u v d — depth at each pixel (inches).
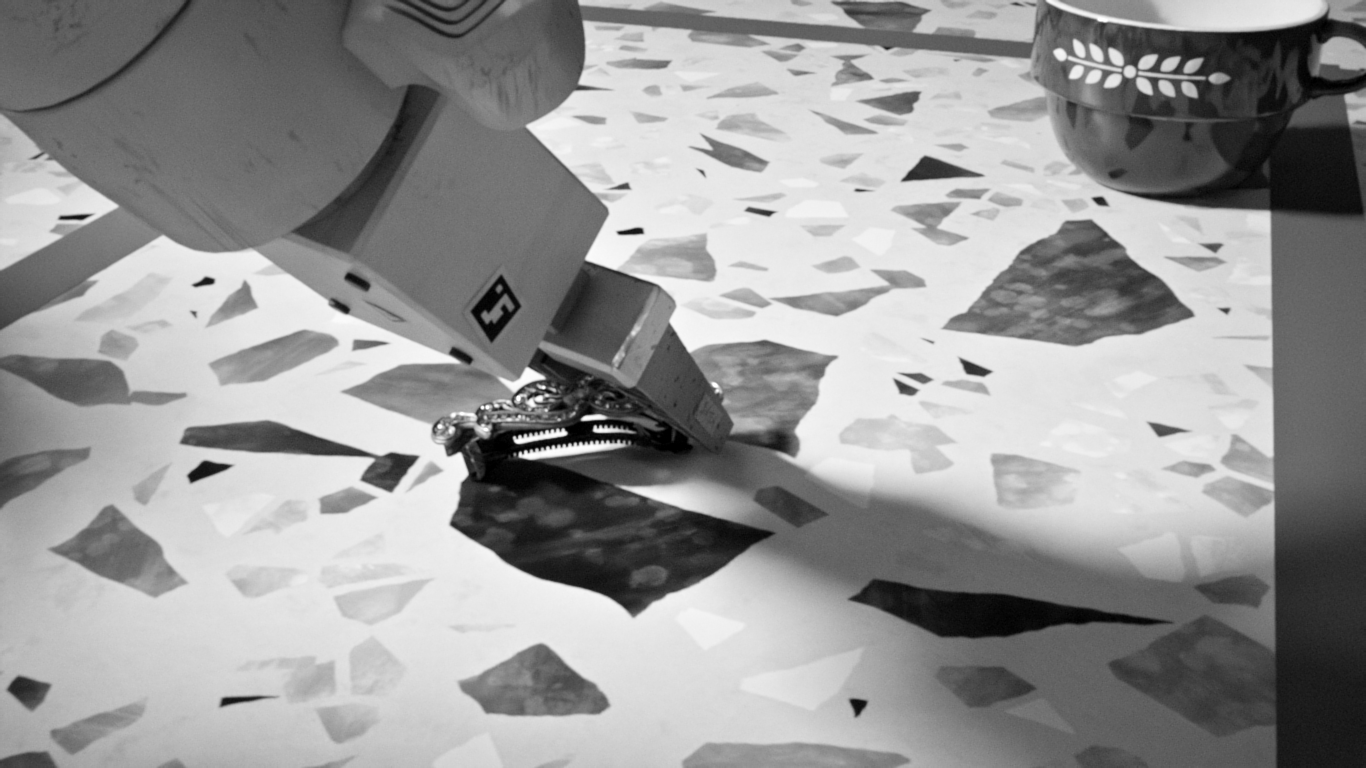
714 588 16.15
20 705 14.44
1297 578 16.30
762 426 19.29
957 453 18.69
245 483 18.05
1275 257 24.19
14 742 13.97
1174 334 21.69
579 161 28.28
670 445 18.56
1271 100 24.81
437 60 11.39
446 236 13.64
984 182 27.28
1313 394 20.05
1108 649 15.22
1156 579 16.30
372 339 21.54
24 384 20.31
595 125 30.19
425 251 13.50
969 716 14.31
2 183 27.25
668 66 33.96
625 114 30.83
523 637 15.39
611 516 17.41
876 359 20.98
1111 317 22.20
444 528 17.19
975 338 21.57
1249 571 16.43
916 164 28.14
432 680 14.78
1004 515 17.43
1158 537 17.02
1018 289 23.09
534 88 11.39
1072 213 25.92
